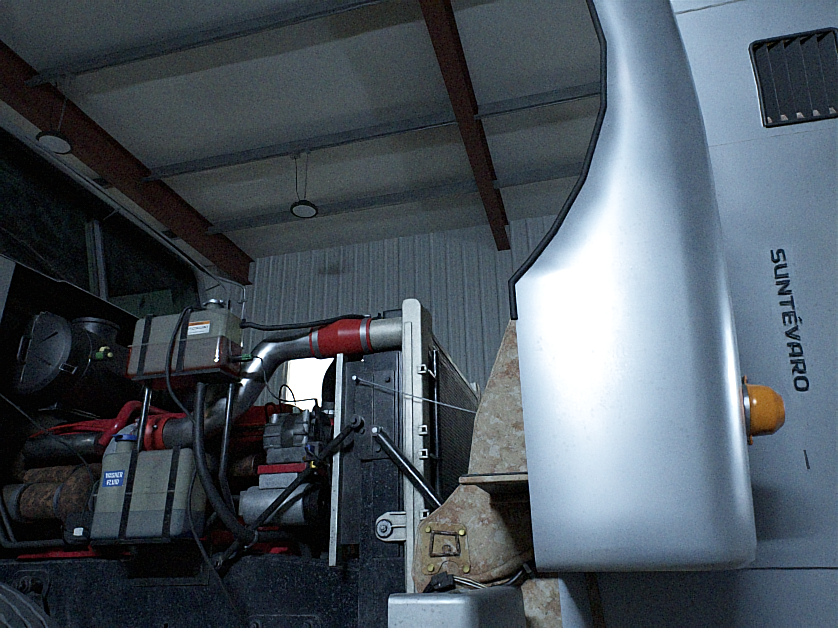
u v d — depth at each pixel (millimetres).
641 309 1011
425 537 1497
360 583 1623
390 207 8119
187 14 5266
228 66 5802
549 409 995
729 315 1032
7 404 2467
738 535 890
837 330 1371
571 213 1111
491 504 1488
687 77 1190
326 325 1960
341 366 1875
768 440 1362
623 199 1087
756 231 1439
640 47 1193
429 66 5817
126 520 1758
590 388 986
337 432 1801
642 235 1056
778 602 1303
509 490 1394
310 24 5385
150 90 6067
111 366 2509
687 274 1018
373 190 7755
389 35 5477
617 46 1208
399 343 1894
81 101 6226
